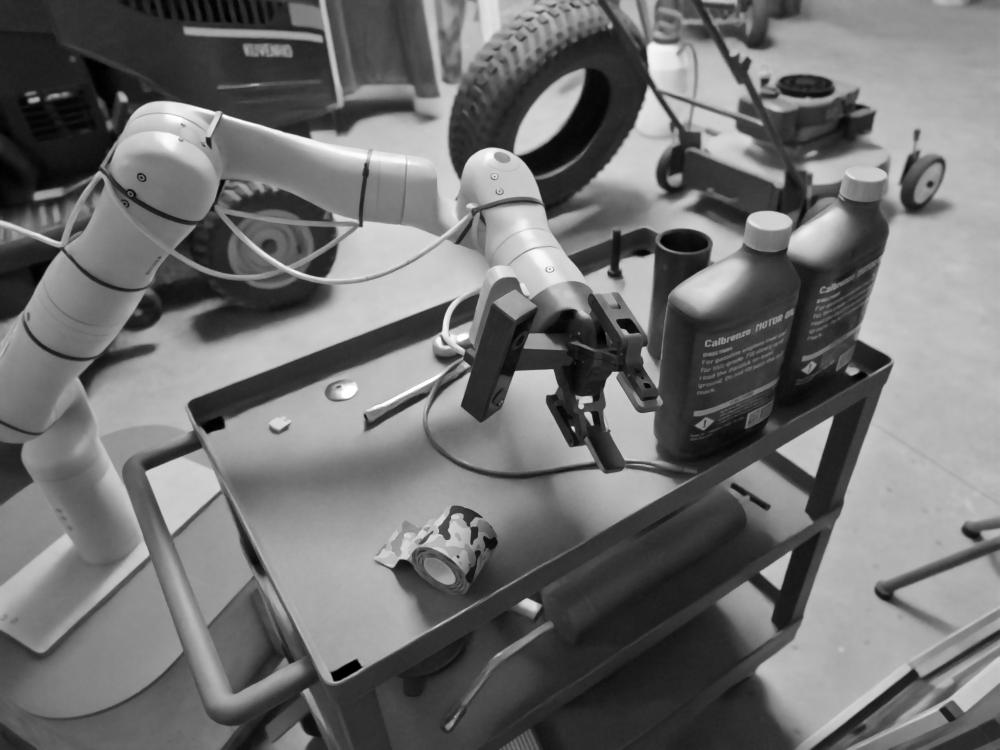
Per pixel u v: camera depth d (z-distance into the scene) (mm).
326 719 751
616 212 2552
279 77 2025
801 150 2308
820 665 1236
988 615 1041
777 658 1249
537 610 835
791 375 759
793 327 729
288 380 867
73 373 853
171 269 2398
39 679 957
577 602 810
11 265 1743
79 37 1744
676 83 2912
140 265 741
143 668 962
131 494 727
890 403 1728
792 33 4133
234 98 1987
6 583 1067
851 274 707
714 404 688
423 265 2336
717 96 3402
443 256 2374
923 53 3739
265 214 1982
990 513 1464
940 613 1300
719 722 1171
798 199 2219
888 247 2278
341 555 672
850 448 864
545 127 3208
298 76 2054
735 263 648
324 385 866
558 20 2015
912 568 1374
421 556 619
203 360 1999
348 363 896
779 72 3622
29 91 1861
